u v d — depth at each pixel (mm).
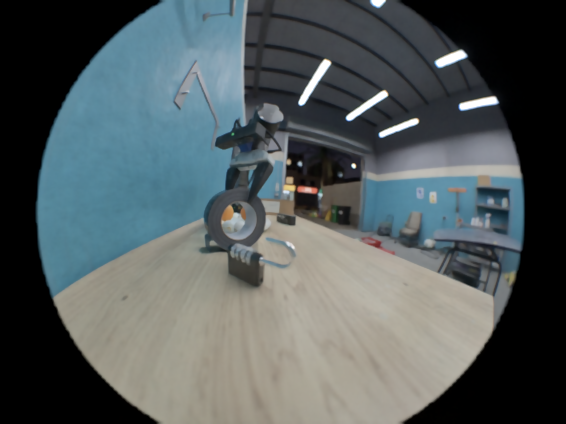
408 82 1448
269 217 876
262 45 1451
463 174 1267
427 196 2616
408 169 3277
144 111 138
